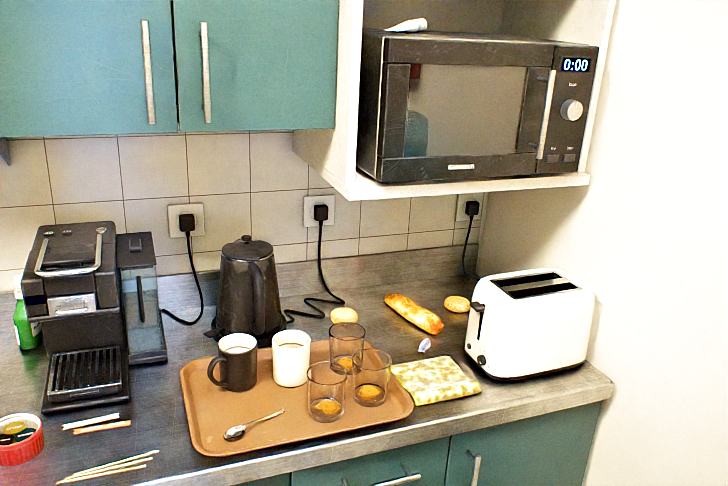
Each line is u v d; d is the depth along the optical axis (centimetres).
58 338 125.8
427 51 109.1
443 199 173.7
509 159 124.2
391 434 115.4
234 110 111.4
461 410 122.5
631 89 125.5
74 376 118.9
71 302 109.4
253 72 110.2
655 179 121.9
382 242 171.4
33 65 97.0
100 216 140.7
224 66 108.0
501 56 114.9
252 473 106.6
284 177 153.8
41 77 98.1
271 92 112.7
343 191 119.1
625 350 133.7
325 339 141.4
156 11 100.8
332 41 113.4
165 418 115.3
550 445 137.7
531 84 119.6
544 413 129.7
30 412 114.5
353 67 109.4
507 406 124.7
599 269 139.2
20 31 94.7
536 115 122.7
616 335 135.9
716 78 107.0
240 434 111.2
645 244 125.8
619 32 127.1
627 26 124.9
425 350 143.3
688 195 114.8
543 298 129.1
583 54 121.5
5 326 140.9
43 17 95.2
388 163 114.4
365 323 154.0
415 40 107.5
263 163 150.4
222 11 104.5
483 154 121.6
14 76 96.6
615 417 138.3
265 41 109.0
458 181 124.8
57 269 110.5
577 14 133.0
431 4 150.8
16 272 138.2
